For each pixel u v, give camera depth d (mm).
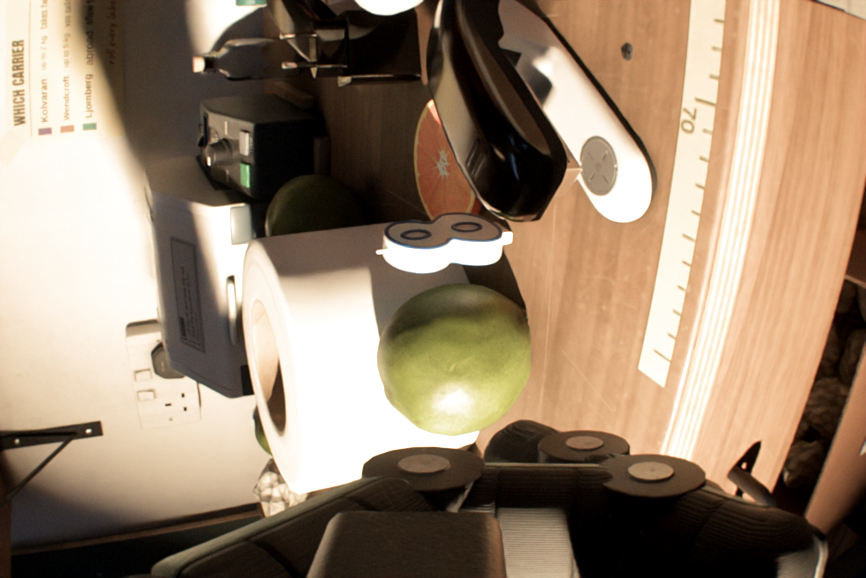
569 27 276
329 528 53
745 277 277
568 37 278
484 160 236
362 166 518
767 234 273
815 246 296
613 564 110
